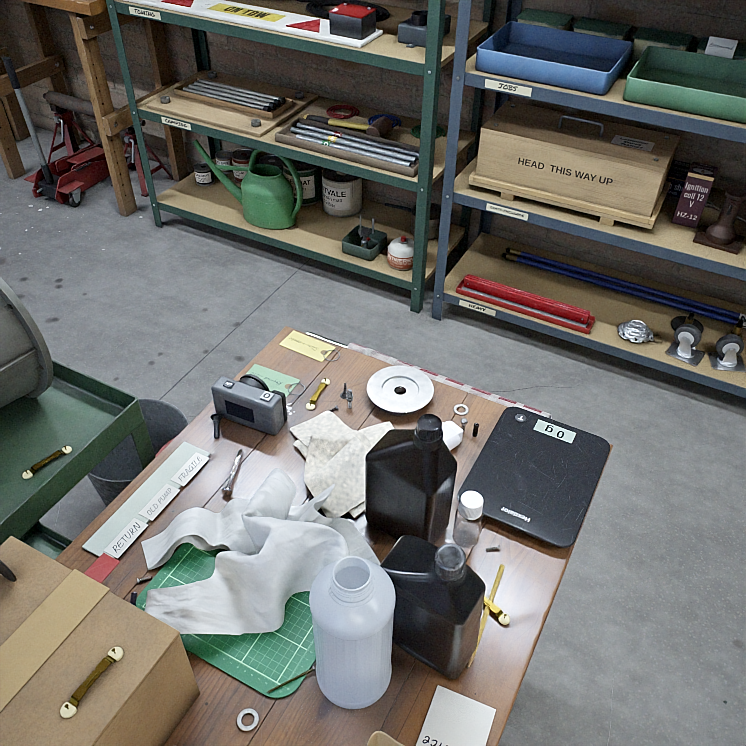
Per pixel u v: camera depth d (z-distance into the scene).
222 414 1.137
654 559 1.840
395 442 0.886
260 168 2.714
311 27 2.164
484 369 2.358
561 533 0.971
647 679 1.614
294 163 2.824
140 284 2.681
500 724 0.806
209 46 2.847
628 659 1.647
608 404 2.246
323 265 2.782
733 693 1.593
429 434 0.834
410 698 0.826
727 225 1.959
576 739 1.519
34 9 3.063
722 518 1.935
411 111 2.595
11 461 1.048
